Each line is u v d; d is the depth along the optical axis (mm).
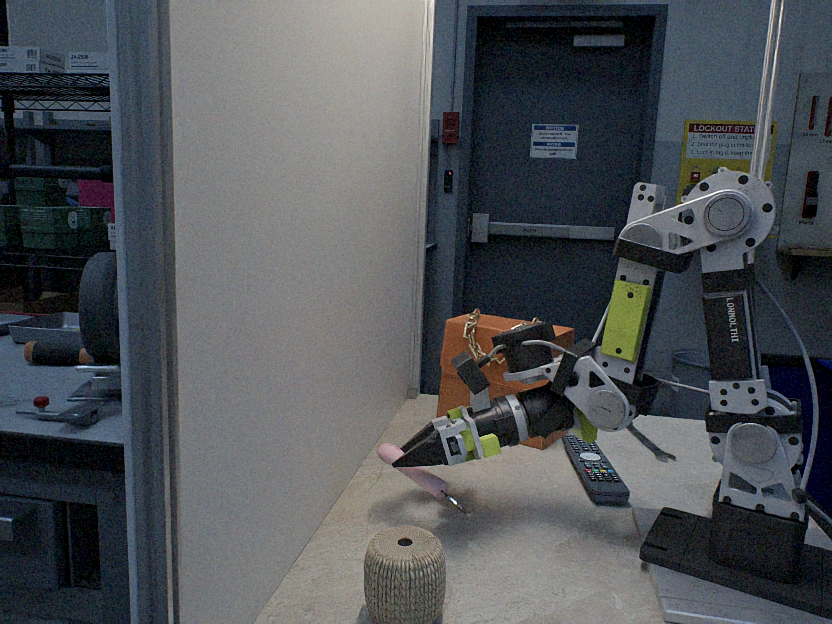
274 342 590
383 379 1051
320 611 608
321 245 700
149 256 363
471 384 760
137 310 370
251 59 504
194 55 423
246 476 550
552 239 3661
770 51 1069
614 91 3481
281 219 586
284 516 647
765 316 3396
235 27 475
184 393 441
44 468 695
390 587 566
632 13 3253
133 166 357
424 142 1202
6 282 4106
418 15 1120
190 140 426
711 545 681
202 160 442
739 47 3210
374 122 881
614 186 3560
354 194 811
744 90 3238
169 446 395
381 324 1009
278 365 603
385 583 566
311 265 673
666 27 3249
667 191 3374
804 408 2212
